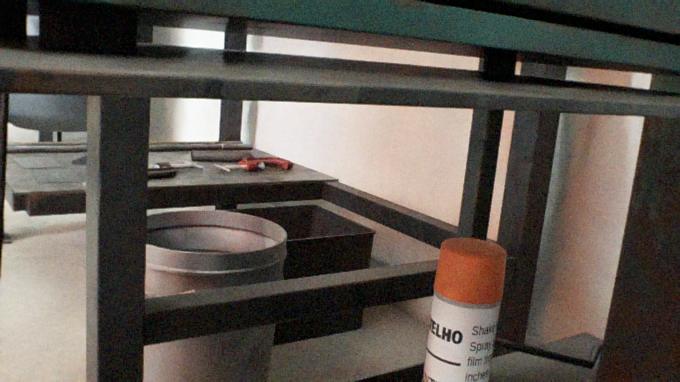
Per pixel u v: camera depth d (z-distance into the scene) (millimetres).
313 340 1226
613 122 986
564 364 847
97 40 179
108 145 630
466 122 1241
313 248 1179
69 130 2166
